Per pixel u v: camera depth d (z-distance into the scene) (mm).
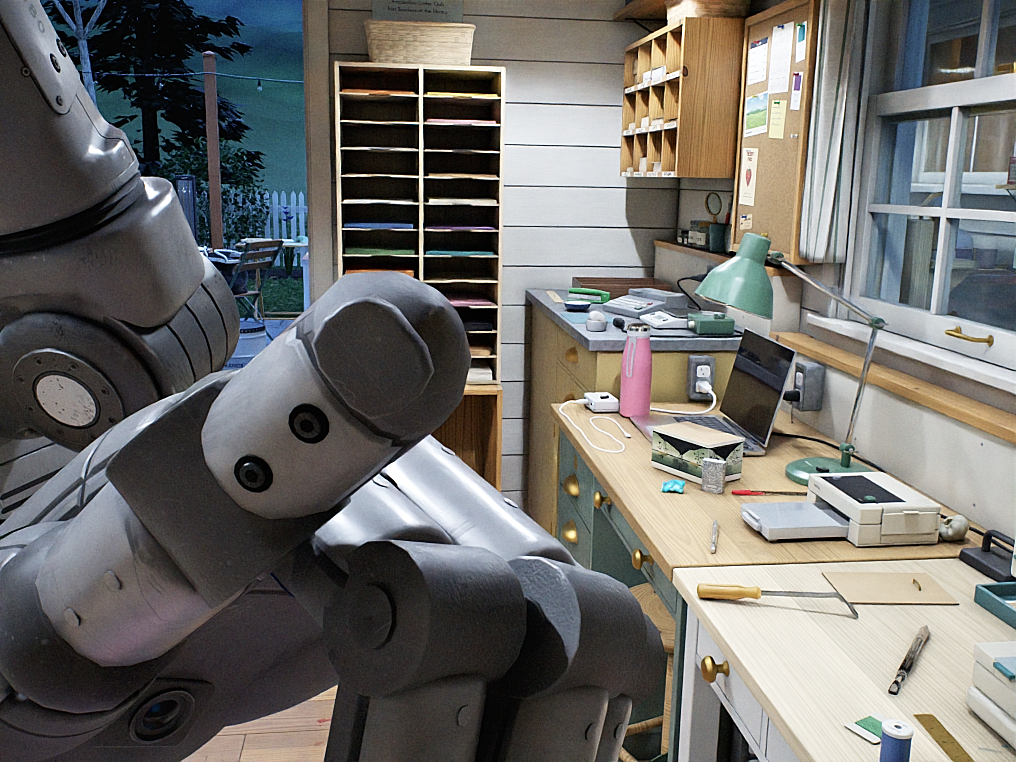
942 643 1200
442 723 97
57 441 494
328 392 81
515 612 105
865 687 1092
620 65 3368
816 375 2171
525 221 3438
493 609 102
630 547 1763
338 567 102
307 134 3327
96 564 96
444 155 3348
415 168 3344
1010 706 977
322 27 3202
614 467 1904
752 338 2197
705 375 2444
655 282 3441
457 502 124
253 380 85
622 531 1815
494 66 3313
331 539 105
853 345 2184
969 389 1754
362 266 3239
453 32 3006
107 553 95
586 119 3392
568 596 109
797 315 2484
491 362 3354
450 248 3252
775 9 2413
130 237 444
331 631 102
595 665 110
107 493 96
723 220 3040
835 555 1477
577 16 3315
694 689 1396
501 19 3284
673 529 1573
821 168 2118
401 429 83
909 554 1487
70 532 102
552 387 3091
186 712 171
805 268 2455
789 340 2348
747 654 1163
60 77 424
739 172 2677
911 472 1823
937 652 1177
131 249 445
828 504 1644
